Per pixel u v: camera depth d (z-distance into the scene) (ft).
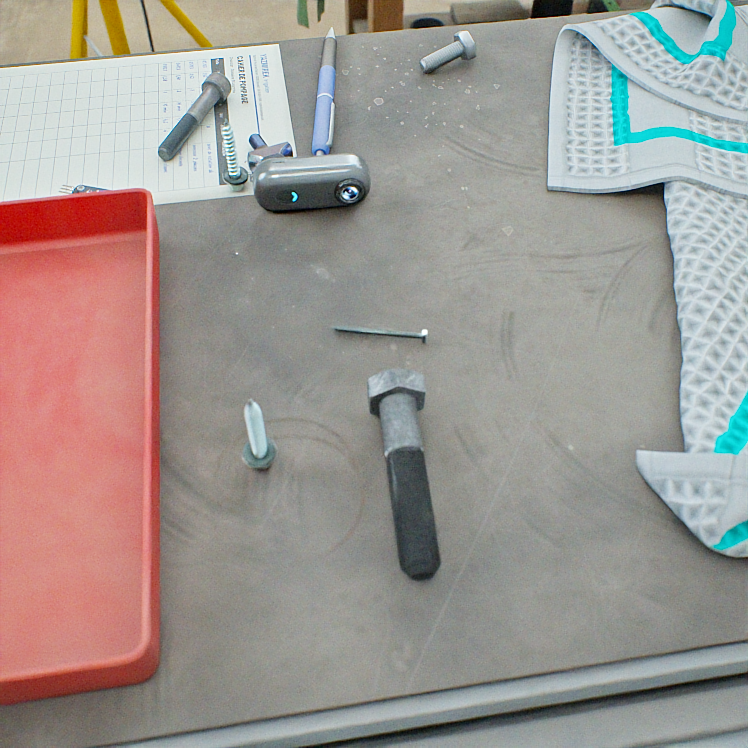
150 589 0.954
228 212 1.487
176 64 1.772
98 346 1.284
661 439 1.191
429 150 1.594
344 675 0.987
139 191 1.376
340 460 1.170
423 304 1.351
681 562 1.075
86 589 1.043
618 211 1.487
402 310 1.343
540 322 1.327
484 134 1.624
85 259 1.400
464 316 1.335
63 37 7.168
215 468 1.162
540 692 0.988
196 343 1.301
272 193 1.432
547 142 1.609
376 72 1.754
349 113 1.666
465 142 1.609
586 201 1.504
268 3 7.511
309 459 1.171
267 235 1.450
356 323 1.326
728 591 1.051
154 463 1.091
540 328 1.319
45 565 1.063
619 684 1.005
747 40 1.676
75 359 1.269
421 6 7.477
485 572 1.067
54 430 1.189
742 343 1.253
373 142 1.609
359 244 1.436
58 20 7.337
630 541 1.093
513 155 1.585
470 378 1.258
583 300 1.356
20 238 1.408
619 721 1.029
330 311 1.341
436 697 0.985
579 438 1.192
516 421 1.210
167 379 1.257
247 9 7.448
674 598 1.045
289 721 0.968
